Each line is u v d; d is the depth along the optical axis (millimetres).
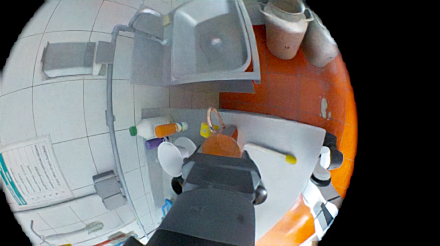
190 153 337
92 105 285
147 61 382
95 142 312
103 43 181
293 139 145
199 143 355
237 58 314
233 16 244
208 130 298
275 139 182
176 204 76
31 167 114
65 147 228
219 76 279
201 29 375
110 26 231
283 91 590
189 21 366
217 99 979
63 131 219
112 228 368
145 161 484
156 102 481
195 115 348
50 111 175
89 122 287
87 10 130
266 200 195
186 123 377
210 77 301
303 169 120
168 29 370
